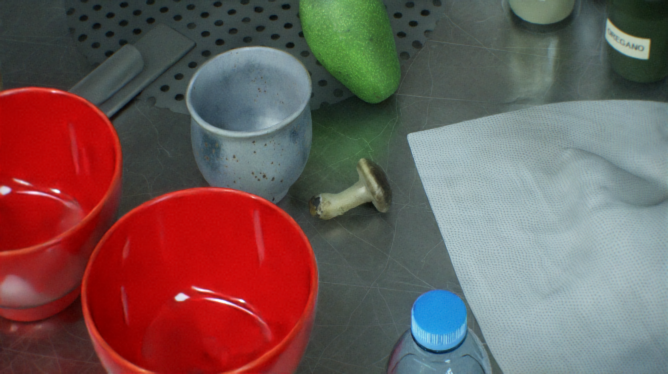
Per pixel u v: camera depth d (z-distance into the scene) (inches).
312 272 39.83
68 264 41.66
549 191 46.42
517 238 45.32
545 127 48.24
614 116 48.54
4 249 44.82
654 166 46.42
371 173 45.50
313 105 49.45
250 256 42.41
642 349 42.18
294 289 41.40
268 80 47.01
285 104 47.22
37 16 53.09
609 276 43.38
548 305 43.30
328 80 50.13
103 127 44.07
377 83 48.60
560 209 45.83
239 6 52.81
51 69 51.21
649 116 48.44
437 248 45.26
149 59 50.87
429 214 46.17
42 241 45.01
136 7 53.01
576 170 45.92
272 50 46.47
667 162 46.07
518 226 45.62
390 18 52.07
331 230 45.90
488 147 47.84
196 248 42.60
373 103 49.47
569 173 46.21
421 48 51.13
